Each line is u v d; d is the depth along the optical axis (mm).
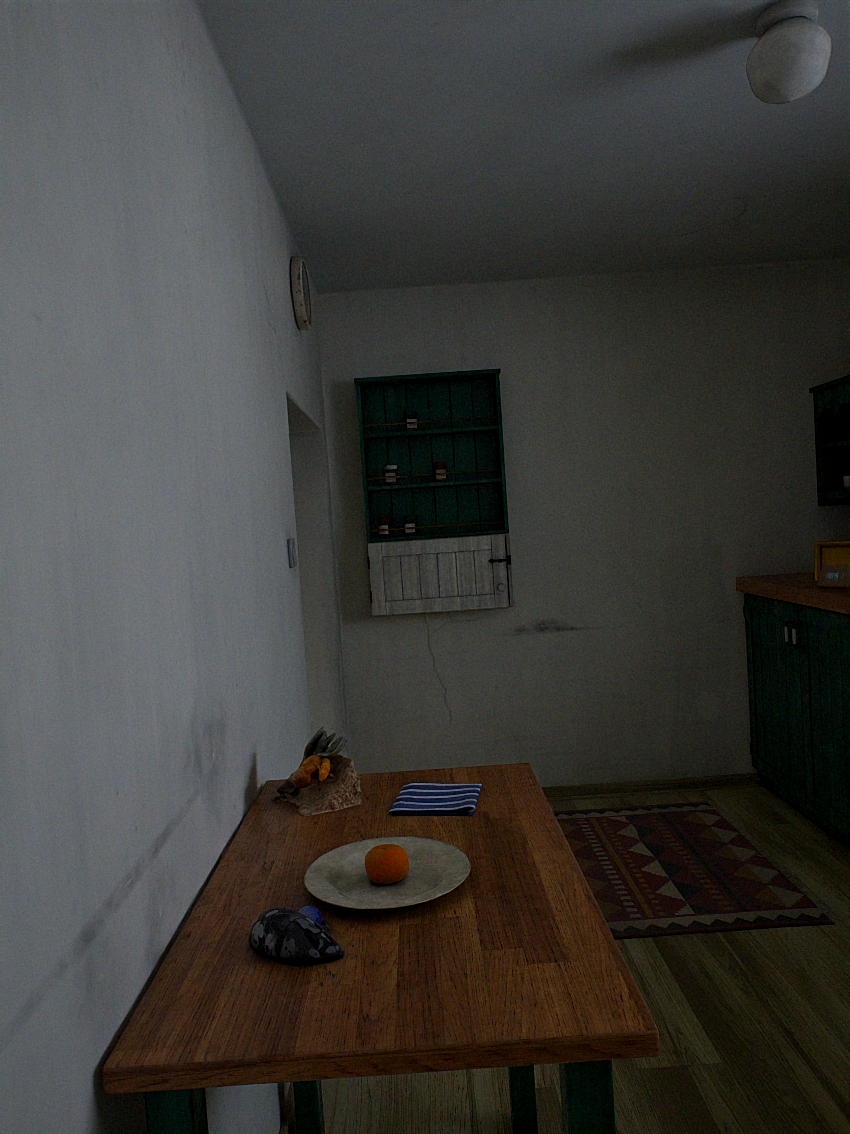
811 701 2981
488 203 2605
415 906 1093
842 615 2709
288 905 1121
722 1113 1677
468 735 3571
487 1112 1725
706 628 3555
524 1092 1644
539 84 1906
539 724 3571
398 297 3473
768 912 2468
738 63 1874
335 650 3447
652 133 2195
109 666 914
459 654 3553
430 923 1044
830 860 2804
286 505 2277
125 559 988
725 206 2769
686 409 3505
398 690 3559
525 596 3542
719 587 3546
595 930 998
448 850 1226
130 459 1030
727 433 3510
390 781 1632
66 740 793
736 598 3549
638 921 2470
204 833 1246
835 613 2755
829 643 2820
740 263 3446
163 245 1243
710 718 3574
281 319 2420
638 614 3549
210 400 1474
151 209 1195
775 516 3530
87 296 925
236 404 1699
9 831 676
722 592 3547
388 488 3405
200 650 1294
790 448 3514
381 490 3487
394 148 2177
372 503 3507
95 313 946
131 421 1044
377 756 3574
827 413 3480
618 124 2132
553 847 1255
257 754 1665
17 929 677
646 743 3578
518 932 1006
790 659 3128
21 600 723
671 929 2410
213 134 1650
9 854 673
